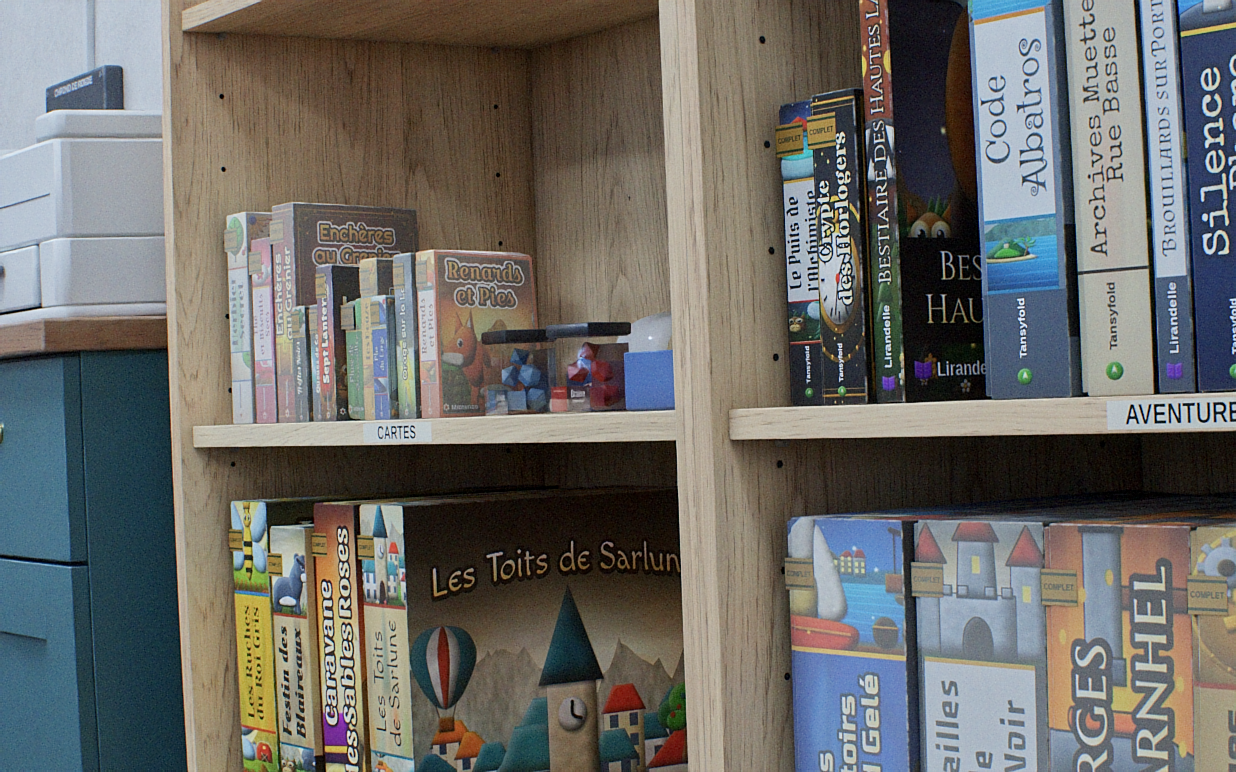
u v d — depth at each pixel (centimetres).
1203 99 112.4
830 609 137.0
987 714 127.0
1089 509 133.8
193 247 201.6
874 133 132.6
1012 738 125.5
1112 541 118.6
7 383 216.3
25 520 213.5
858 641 135.0
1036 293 121.8
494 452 218.8
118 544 207.3
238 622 200.6
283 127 206.9
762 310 141.5
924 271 132.4
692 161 139.8
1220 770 112.2
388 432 172.9
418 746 178.8
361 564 184.7
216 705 201.8
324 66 209.3
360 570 184.7
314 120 208.7
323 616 189.2
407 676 178.7
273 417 195.4
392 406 177.8
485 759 182.2
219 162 203.2
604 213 212.6
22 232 214.0
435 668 179.9
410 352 176.2
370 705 183.7
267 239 195.4
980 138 124.9
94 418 206.3
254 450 204.6
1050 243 120.9
